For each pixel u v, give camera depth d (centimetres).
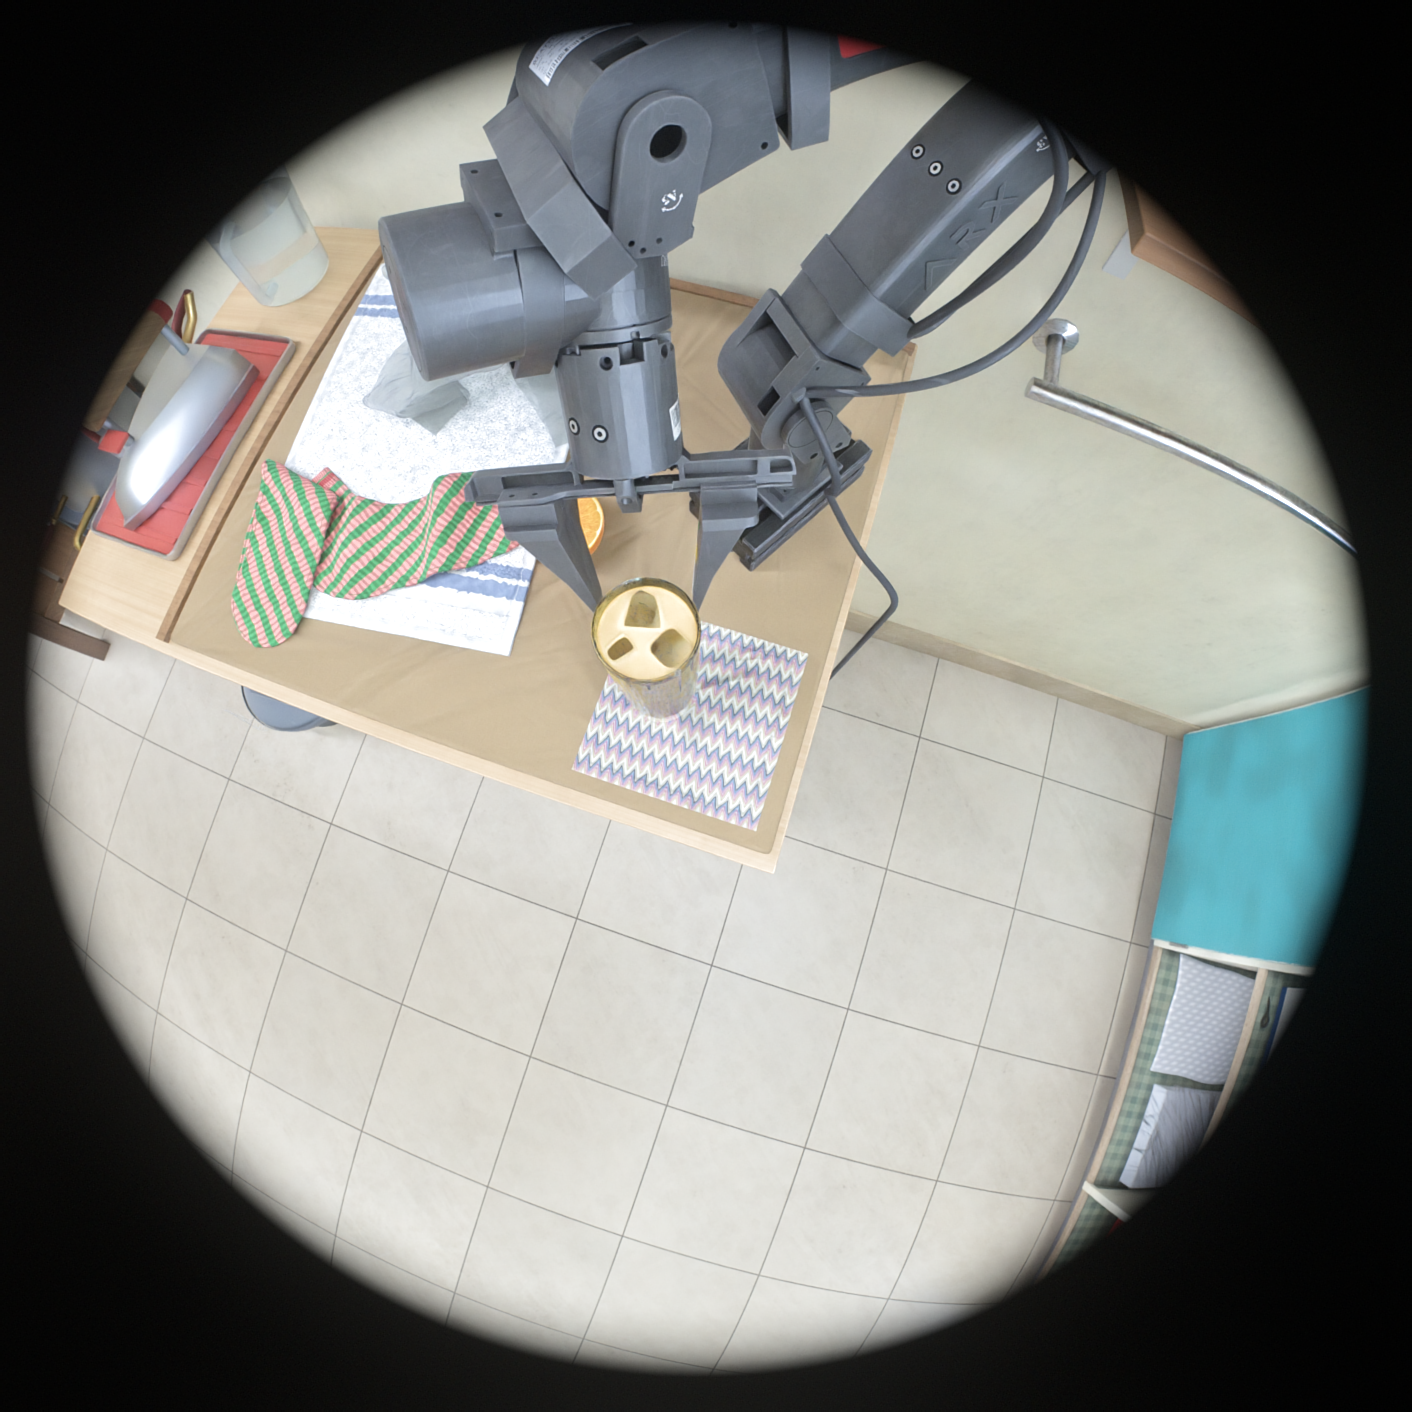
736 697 47.5
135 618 50.4
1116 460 62.3
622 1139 112.2
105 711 130.4
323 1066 114.3
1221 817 103.7
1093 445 61.7
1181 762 119.8
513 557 49.7
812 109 17.1
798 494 46.3
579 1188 109.9
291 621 48.1
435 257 18.4
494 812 126.0
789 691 47.6
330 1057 114.7
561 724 47.1
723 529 29.2
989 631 114.1
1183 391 50.2
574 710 47.4
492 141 19.0
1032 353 53.7
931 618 117.3
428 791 126.9
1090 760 128.5
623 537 50.5
